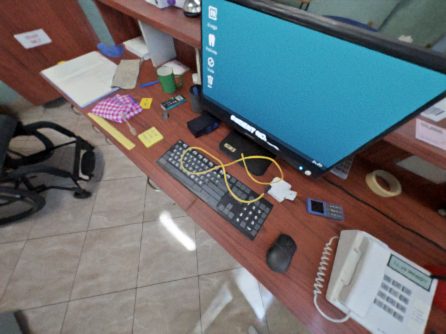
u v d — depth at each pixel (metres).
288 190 0.502
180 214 1.169
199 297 0.933
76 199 1.190
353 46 0.233
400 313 0.343
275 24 0.277
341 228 0.469
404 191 0.541
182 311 0.897
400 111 0.245
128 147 0.578
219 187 0.497
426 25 2.254
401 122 0.253
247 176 0.543
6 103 1.535
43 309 0.875
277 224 0.466
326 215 0.473
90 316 0.869
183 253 1.043
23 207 1.144
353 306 0.331
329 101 0.299
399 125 0.258
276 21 0.273
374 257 0.351
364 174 0.569
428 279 0.355
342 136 0.325
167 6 0.660
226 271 1.003
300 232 0.457
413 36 2.389
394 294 0.350
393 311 0.345
